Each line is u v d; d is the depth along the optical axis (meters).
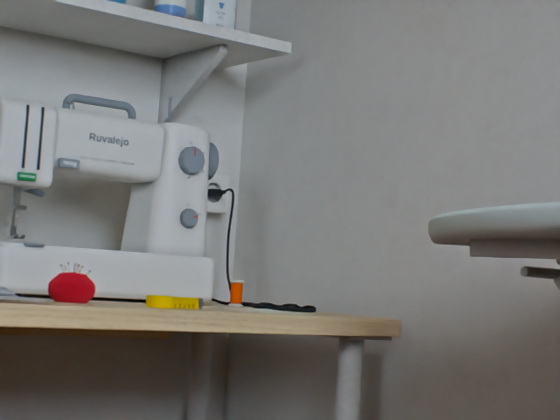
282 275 2.012
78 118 1.643
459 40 1.689
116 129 1.681
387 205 1.790
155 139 1.722
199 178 1.761
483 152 1.624
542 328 1.500
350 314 1.841
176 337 2.069
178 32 1.827
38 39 1.912
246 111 2.166
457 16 1.698
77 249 1.602
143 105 2.036
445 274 1.665
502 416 1.544
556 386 1.471
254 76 2.154
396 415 1.724
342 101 1.915
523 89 1.571
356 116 1.879
